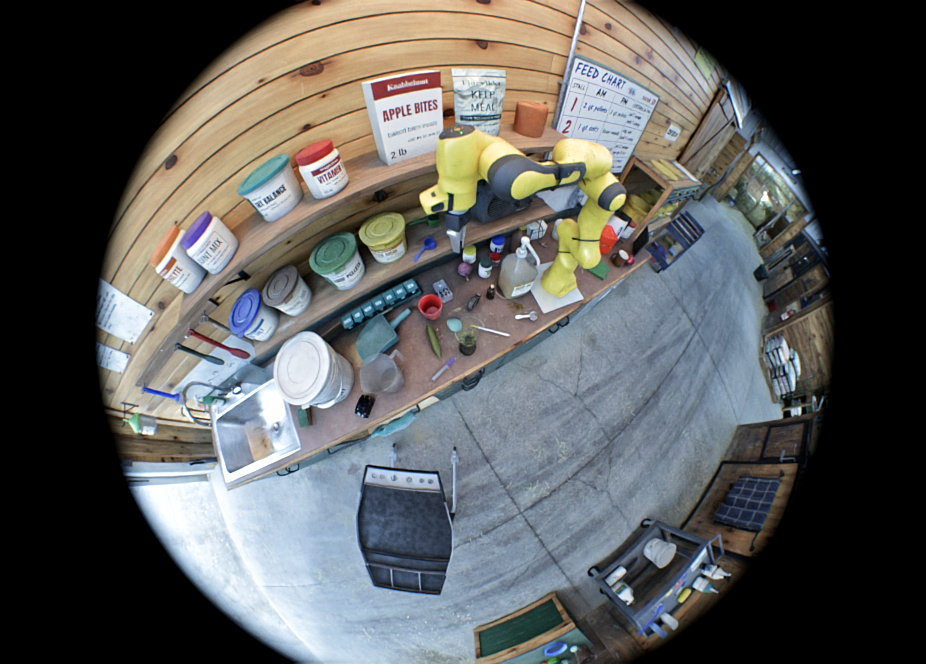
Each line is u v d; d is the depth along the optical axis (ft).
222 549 2.646
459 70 1.009
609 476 4.905
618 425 5.487
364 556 2.374
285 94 0.700
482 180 2.299
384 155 1.383
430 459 5.198
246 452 2.950
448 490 4.889
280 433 3.361
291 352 2.287
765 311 7.794
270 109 0.725
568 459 5.181
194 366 1.904
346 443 3.841
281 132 0.950
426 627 2.853
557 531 4.351
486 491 4.891
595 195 1.653
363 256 2.497
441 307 3.181
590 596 3.169
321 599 2.874
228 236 1.022
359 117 1.245
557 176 1.161
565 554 4.010
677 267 8.141
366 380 3.062
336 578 3.407
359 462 5.052
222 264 1.040
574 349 6.395
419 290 3.587
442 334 3.357
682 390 5.809
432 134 1.394
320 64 0.645
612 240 3.691
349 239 2.017
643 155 3.380
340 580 3.396
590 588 3.329
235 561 2.605
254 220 1.285
